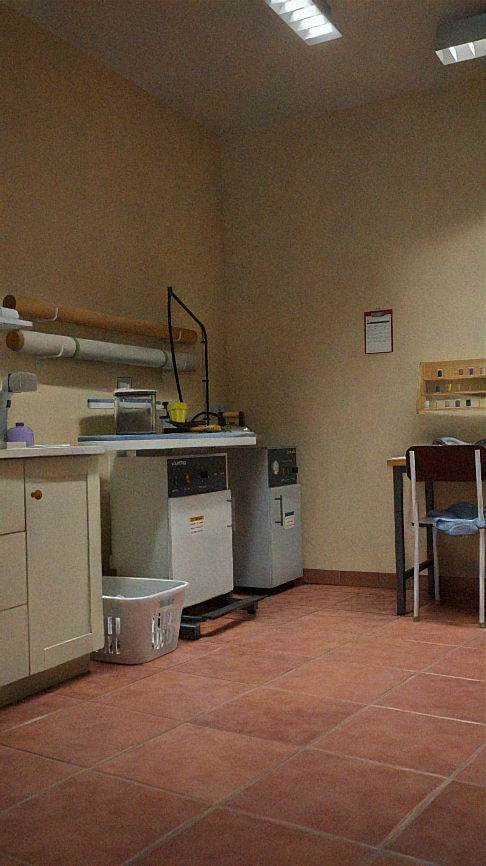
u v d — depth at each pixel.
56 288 3.762
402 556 3.975
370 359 4.701
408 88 4.506
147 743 2.390
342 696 2.769
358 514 4.746
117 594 3.675
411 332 4.586
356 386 4.742
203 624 3.902
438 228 4.509
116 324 4.001
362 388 4.725
